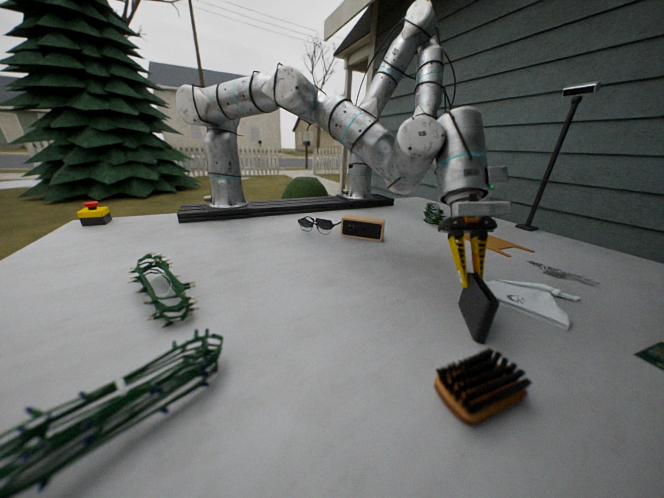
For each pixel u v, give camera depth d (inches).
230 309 17.98
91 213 33.16
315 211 44.67
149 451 9.64
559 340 16.18
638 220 44.46
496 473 9.37
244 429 10.50
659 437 10.78
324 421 10.92
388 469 9.37
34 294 18.83
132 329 15.75
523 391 12.12
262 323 16.70
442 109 78.12
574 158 51.36
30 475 7.78
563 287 22.63
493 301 14.97
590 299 20.91
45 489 8.50
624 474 9.49
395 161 21.97
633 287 23.08
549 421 11.26
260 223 37.39
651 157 42.42
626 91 43.83
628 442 10.55
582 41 47.76
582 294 21.61
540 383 13.11
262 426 10.64
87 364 13.22
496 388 11.98
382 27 96.88
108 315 16.91
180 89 30.34
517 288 21.72
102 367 13.08
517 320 17.95
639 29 41.48
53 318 16.44
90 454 9.48
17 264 23.06
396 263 26.10
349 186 48.70
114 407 9.39
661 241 42.63
